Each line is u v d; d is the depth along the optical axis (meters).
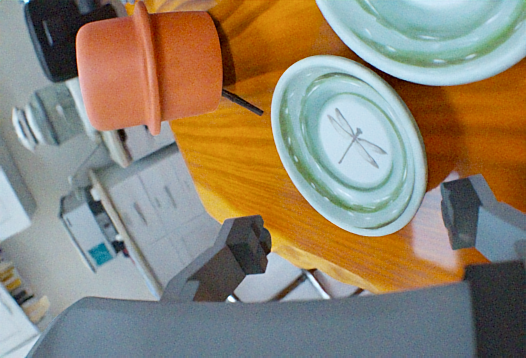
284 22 0.161
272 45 0.178
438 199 0.136
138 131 1.520
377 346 0.051
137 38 0.171
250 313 0.069
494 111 0.096
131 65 0.171
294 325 0.062
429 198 0.140
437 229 0.144
